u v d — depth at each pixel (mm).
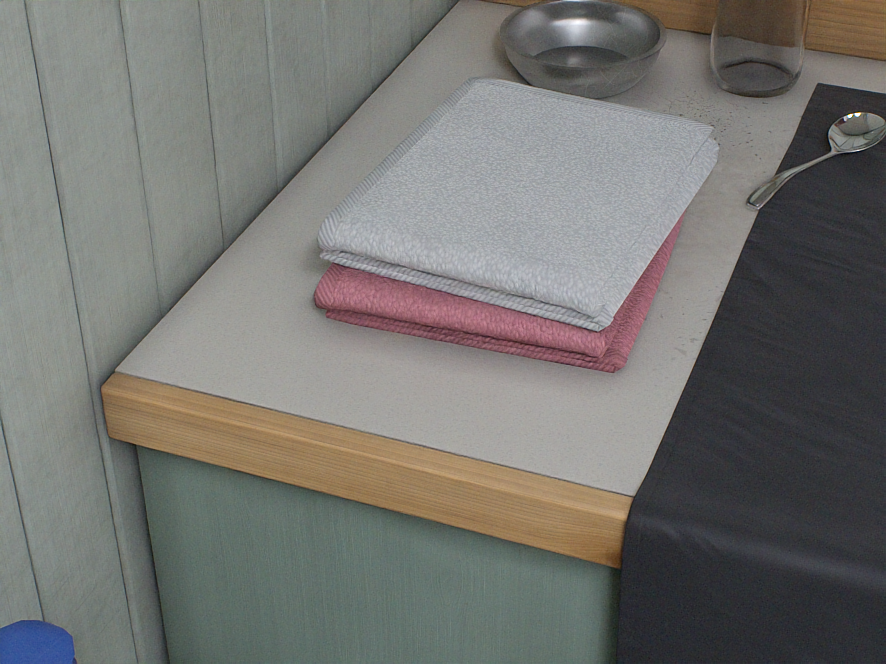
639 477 919
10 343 901
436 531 992
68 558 1014
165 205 1039
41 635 759
